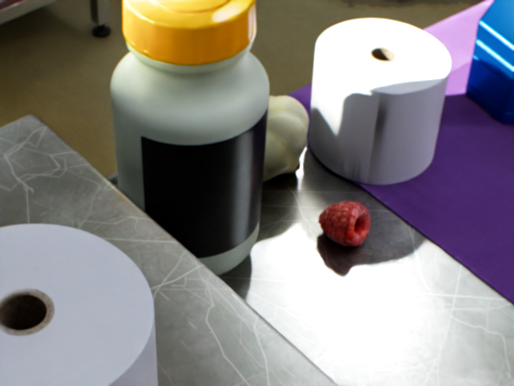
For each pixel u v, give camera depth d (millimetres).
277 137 492
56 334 257
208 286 347
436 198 517
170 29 375
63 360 252
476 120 561
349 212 481
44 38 2150
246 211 449
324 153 527
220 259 460
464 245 495
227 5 383
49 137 398
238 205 442
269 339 332
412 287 478
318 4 2253
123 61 424
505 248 495
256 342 332
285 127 492
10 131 400
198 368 324
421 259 490
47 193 377
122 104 410
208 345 330
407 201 515
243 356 328
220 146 410
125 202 374
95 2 2089
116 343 256
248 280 479
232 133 409
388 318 465
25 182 380
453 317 466
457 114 564
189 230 442
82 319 261
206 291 346
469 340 457
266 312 466
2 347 254
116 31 2167
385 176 518
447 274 484
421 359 450
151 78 401
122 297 266
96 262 274
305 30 2180
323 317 465
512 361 449
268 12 2225
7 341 256
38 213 369
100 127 1948
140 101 406
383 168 514
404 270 485
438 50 505
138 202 441
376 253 492
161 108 402
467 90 572
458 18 627
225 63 391
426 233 500
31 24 2186
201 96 401
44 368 250
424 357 450
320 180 526
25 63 2088
